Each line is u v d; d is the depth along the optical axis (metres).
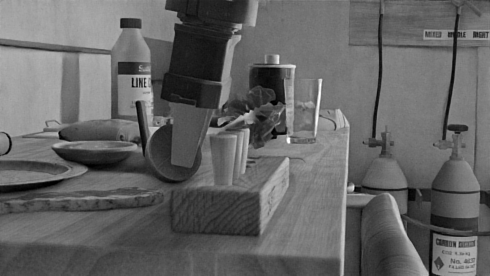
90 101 1.454
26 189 0.609
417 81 2.143
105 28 1.531
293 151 0.957
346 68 2.171
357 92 2.172
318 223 0.494
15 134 1.132
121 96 1.354
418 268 0.588
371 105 2.169
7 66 1.100
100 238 0.440
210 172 0.532
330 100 2.186
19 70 1.140
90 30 1.444
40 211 0.522
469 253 1.997
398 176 2.027
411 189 2.140
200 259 0.414
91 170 0.744
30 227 0.468
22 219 0.493
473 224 1.998
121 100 1.354
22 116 1.154
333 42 2.171
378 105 2.165
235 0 0.616
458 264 1.993
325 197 0.600
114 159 0.762
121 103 1.355
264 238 0.447
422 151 2.156
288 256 0.407
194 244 0.428
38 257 0.429
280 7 2.187
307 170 0.768
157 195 0.557
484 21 2.082
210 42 0.615
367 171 2.077
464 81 2.123
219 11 0.611
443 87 2.133
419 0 2.081
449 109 2.124
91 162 0.755
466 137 2.134
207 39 0.614
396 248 0.647
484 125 2.124
